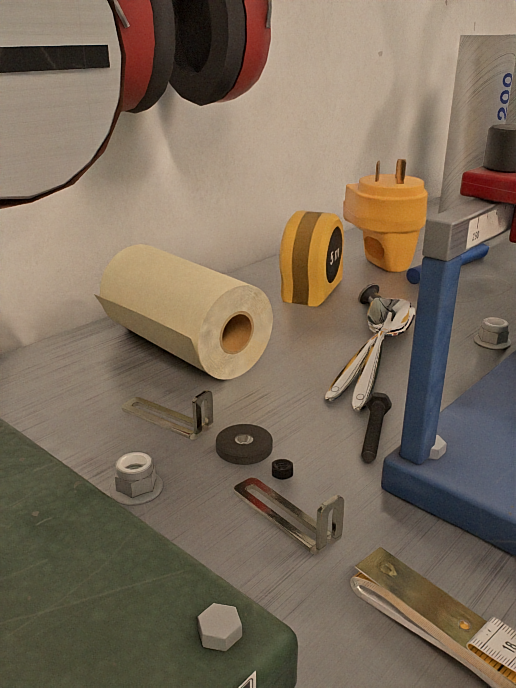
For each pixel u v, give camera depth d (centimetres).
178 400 40.0
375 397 38.0
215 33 42.9
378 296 52.6
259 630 21.2
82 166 19.1
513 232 29.5
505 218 29.4
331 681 22.8
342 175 72.0
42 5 16.8
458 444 32.3
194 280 41.4
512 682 21.4
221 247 60.9
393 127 76.8
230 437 35.3
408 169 82.3
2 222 44.1
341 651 23.9
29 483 28.0
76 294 50.3
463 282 58.5
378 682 22.8
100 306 52.4
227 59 43.2
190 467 33.9
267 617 21.7
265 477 33.2
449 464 30.9
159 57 38.9
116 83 19.1
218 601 22.2
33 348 46.5
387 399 38.0
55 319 49.5
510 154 28.0
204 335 39.5
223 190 58.9
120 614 21.7
